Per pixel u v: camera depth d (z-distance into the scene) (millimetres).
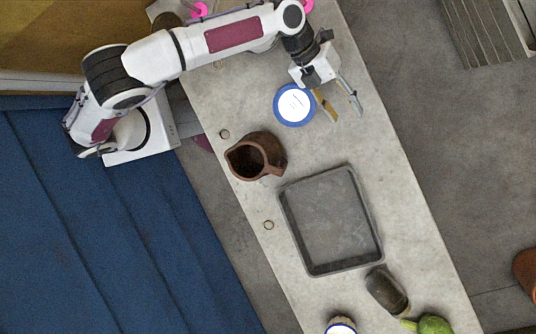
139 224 1471
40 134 1187
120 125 926
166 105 1046
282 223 992
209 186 1997
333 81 870
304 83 678
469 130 1568
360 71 847
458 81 1538
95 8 860
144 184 1614
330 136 902
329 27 845
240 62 924
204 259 1827
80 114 653
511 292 1669
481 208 1625
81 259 1134
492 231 1633
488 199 1608
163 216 1646
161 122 1004
